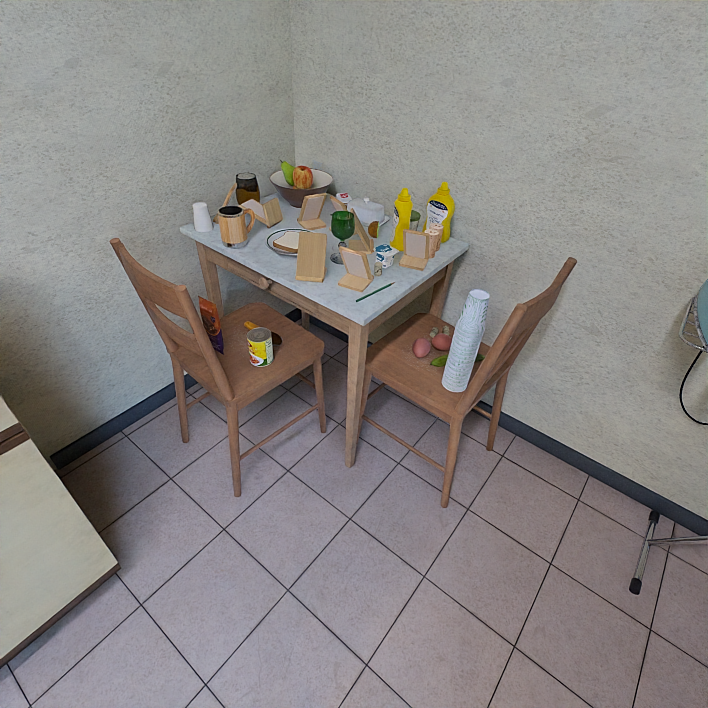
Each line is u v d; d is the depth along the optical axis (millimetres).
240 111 1530
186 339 1135
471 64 1234
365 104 1503
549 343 1514
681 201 1089
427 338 1534
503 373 1426
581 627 1265
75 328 1405
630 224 1184
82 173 1225
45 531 962
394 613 1270
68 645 1170
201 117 1427
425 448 1730
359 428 1661
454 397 1318
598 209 1214
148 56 1226
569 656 1208
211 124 1466
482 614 1279
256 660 1165
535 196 1302
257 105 1574
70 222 1256
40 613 1056
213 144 1504
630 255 1221
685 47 952
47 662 1139
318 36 1488
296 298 1315
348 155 1653
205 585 1303
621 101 1066
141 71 1229
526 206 1333
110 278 1424
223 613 1248
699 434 1345
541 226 1335
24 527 915
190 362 1379
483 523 1498
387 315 1300
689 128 1013
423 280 1307
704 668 1201
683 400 1325
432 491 1584
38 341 1332
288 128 1731
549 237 1336
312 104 1641
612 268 1267
